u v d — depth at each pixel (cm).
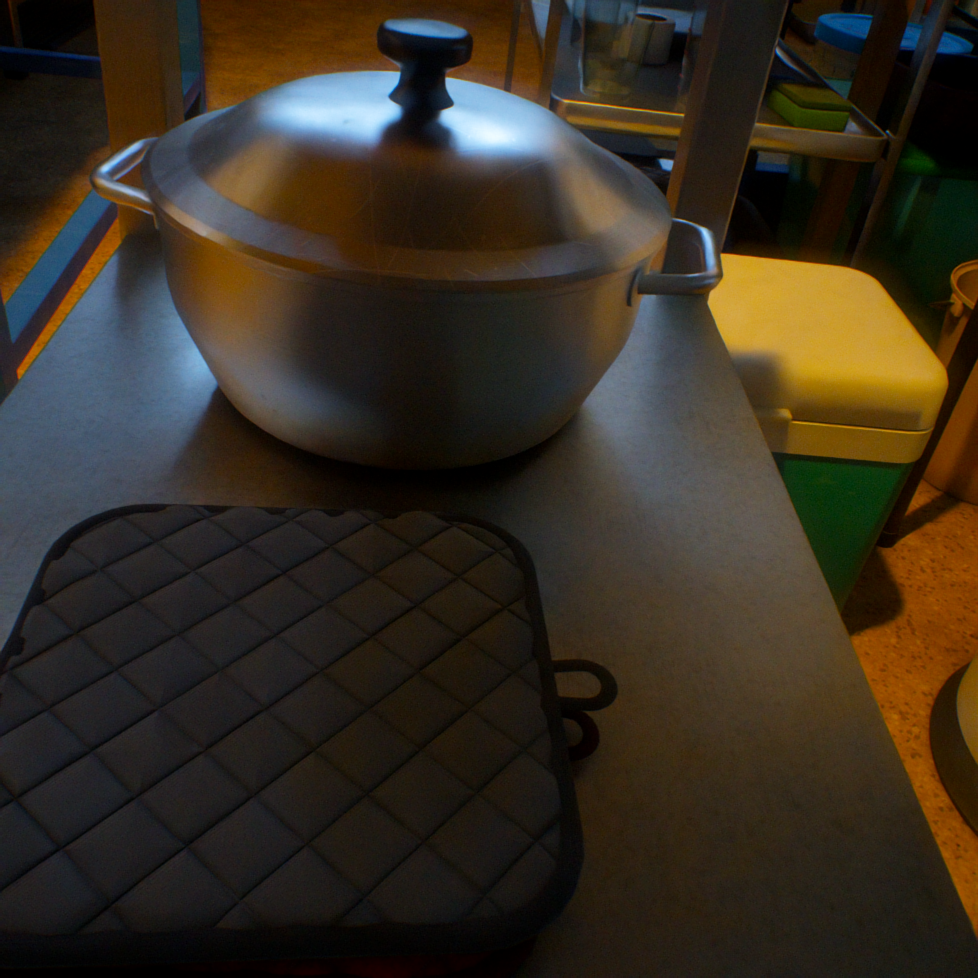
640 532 44.9
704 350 60.4
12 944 24.7
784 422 85.6
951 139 145.0
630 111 106.0
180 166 42.6
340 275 37.1
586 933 29.0
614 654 38.4
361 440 43.5
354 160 39.7
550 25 100.8
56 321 141.4
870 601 113.1
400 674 33.3
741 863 31.5
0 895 25.5
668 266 65.8
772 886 31.0
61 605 34.2
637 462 49.5
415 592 36.7
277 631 34.3
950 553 122.5
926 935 30.3
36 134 200.5
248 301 39.7
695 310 64.9
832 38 189.9
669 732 35.6
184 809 28.1
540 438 47.7
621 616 40.2
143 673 32.1
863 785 34.7
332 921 26.0
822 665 39.3
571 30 141.2
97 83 232.4
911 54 159.8
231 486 43.9
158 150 44.6
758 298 95.0
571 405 46.8
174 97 60.1
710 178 62.3
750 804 33.4
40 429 45.6
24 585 37.5
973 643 109.4
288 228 38.5
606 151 52.3
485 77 280.5
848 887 31.3
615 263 41.0
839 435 87.9
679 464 49.8
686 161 61.8
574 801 30.3
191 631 33.8
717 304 92.7
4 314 93.9
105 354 51.6
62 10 279.5
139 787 28.6
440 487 45.8
